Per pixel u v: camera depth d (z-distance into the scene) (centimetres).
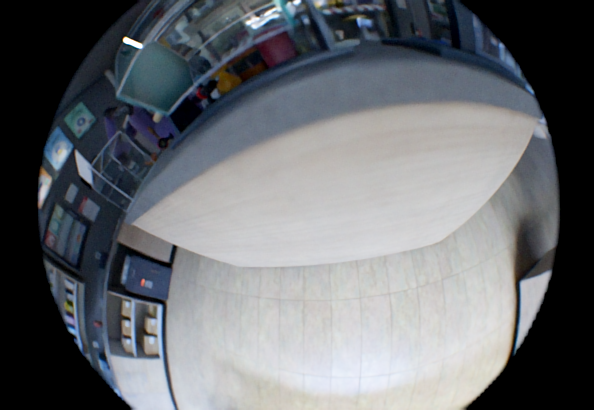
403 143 13.8
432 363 29.1
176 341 89.3
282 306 82.7
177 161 14.4
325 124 12.9
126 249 110.6
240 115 10.8
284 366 59.8
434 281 55.2
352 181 20.1
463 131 9.9
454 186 19.2
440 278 54.1
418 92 7.7
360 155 16.0
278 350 67.2
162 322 101.9
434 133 11.7
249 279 101.0
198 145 12.9
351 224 32.7
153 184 17.6
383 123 12.1
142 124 48.3
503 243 34.7
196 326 93.5
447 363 23.1
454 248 56.7
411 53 7.1
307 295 81.3
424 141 12.9
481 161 12.6
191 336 88.8
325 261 72.1
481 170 14.2
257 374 59.3
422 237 46.0
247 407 40.3
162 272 131.0
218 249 56.3
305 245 46.5
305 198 23.8
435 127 11.0
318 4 7.2
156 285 116.7
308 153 16.1
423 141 13.0
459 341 27.4
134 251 122.2
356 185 20.8
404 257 69.9
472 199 22.6
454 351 25.5
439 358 28.6
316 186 21.2
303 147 15.4
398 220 31.5
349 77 8.0
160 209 27.4
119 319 59.9
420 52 7.1
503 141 7.3
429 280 57.0
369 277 73.2
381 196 23.1
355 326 62.0
